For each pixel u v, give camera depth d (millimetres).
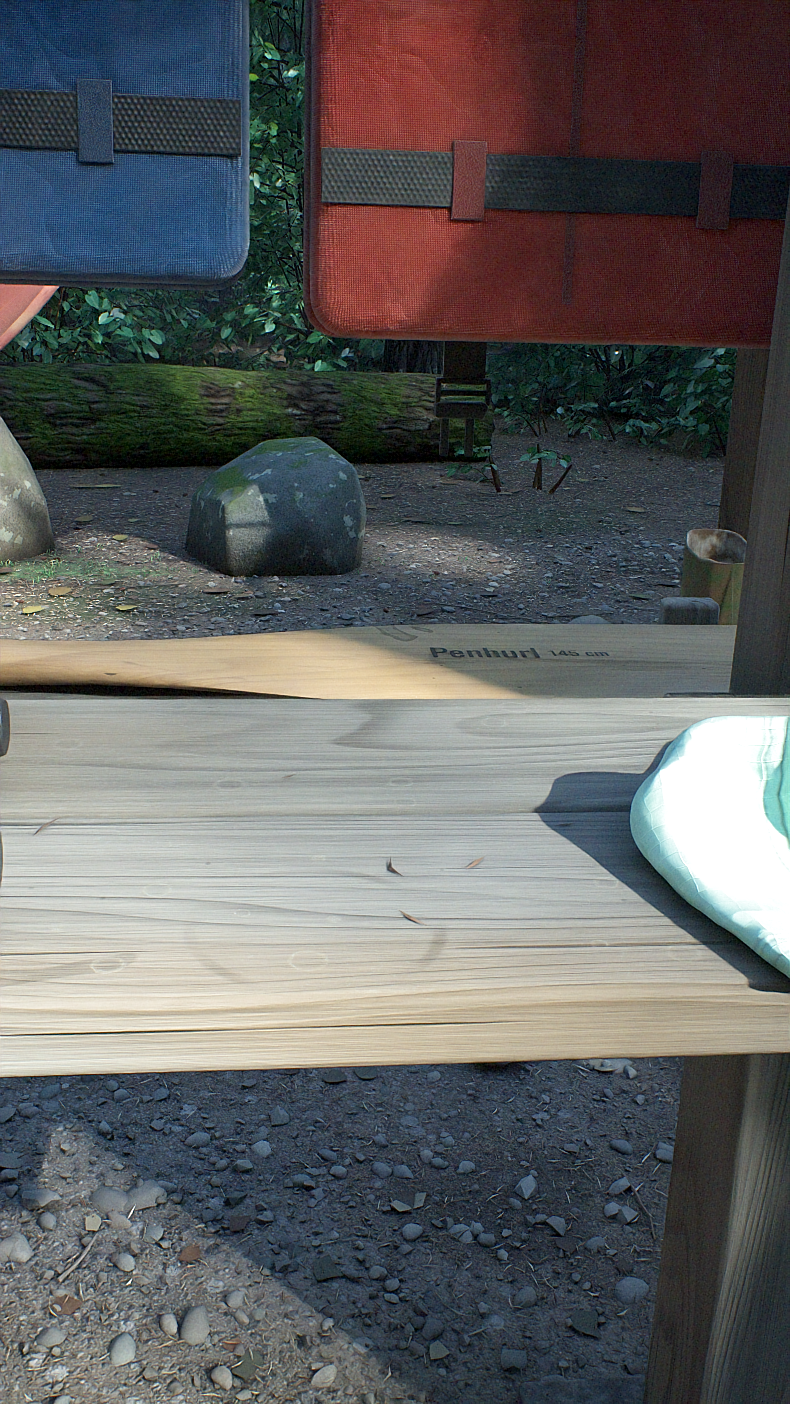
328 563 3169
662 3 661
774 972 391
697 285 696
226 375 4501
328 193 665
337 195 666
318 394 4556
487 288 686
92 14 636
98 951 389
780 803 459
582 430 5261
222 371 4512
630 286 693
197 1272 1054
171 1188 1143
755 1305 753
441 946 399
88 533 3509
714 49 669
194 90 649
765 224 692
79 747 539
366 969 385
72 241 660
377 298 681
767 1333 760
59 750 535
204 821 476
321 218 672
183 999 369
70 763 523
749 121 679
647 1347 997
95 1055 370
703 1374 769
